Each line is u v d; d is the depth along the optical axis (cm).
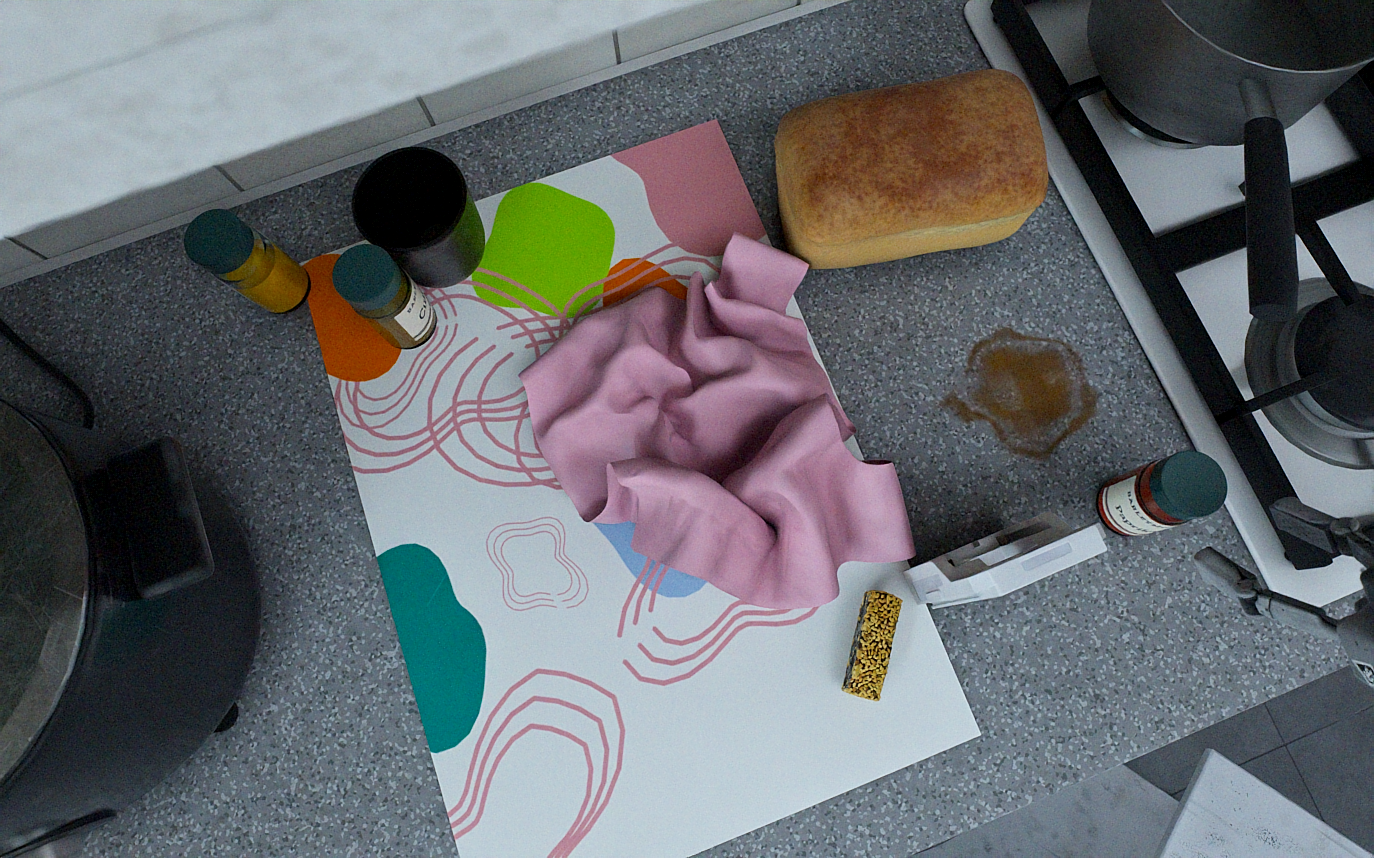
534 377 55.8
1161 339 59.9
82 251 62.7
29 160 15.0
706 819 52.8
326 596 56.6
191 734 49.8
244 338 61.2
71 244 62.0
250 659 53.5
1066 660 55.1
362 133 62.7
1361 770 137.5
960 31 67.2
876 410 59.4
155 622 43.6
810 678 54.8
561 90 65.9
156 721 45.6
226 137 16.2
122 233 62.8
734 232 57.5
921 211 53.3
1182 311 57.3
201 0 12.9
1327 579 55.6
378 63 16.0
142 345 61.2
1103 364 60.1
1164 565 56.5
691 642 55.5
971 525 57.3
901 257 59.4
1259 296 44.0
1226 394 55.9
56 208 16.3
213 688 49.8
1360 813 135.9
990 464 58.4
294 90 15.8
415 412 59.5
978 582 44.2
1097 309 61.2
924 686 54.6
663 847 52.4
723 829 52.6
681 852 52.3
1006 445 58.6
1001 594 43.4
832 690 54.6
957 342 60.6
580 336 57.4
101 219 60.8
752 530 53.1
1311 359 56.9
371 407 59.7
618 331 56.3
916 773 53.5
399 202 58.8
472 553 57.0
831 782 53.2
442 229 62.0
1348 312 57.6
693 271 62.0
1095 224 62.2
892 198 52.7
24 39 12.4
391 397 59.8
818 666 55.0
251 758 54.0
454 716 54.4
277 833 52.9
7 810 38.8
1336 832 68.6
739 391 54.1
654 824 52.7
